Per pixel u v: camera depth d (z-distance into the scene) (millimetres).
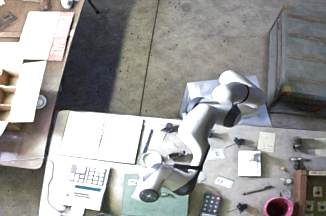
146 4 3284
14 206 2608
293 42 2605
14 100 1933
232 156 2060
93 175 1963
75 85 2977
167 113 2917
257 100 1840
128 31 3173
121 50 3103
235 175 2022
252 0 3346
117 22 3204
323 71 2529
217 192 1985
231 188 1995
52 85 2179
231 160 2052
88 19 3209
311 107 2705
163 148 2065
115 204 1944
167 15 3246
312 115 2871
